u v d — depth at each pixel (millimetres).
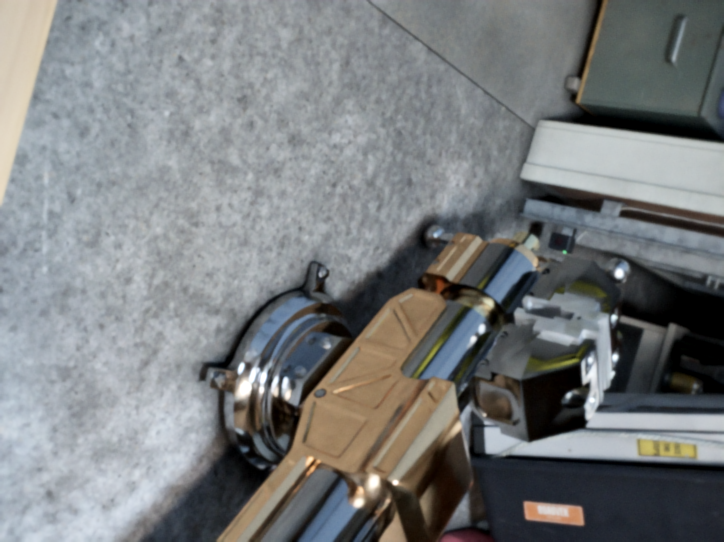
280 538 1152
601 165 2026
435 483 1214
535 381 1305
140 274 1220
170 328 1296
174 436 1364
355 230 1624
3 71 146
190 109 1216
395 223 1732
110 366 1219
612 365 1471
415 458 1185
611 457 2038
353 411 1310
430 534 1239
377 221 1677
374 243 1689
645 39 2121
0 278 1041
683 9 2067
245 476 1543
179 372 1336
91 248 1139
